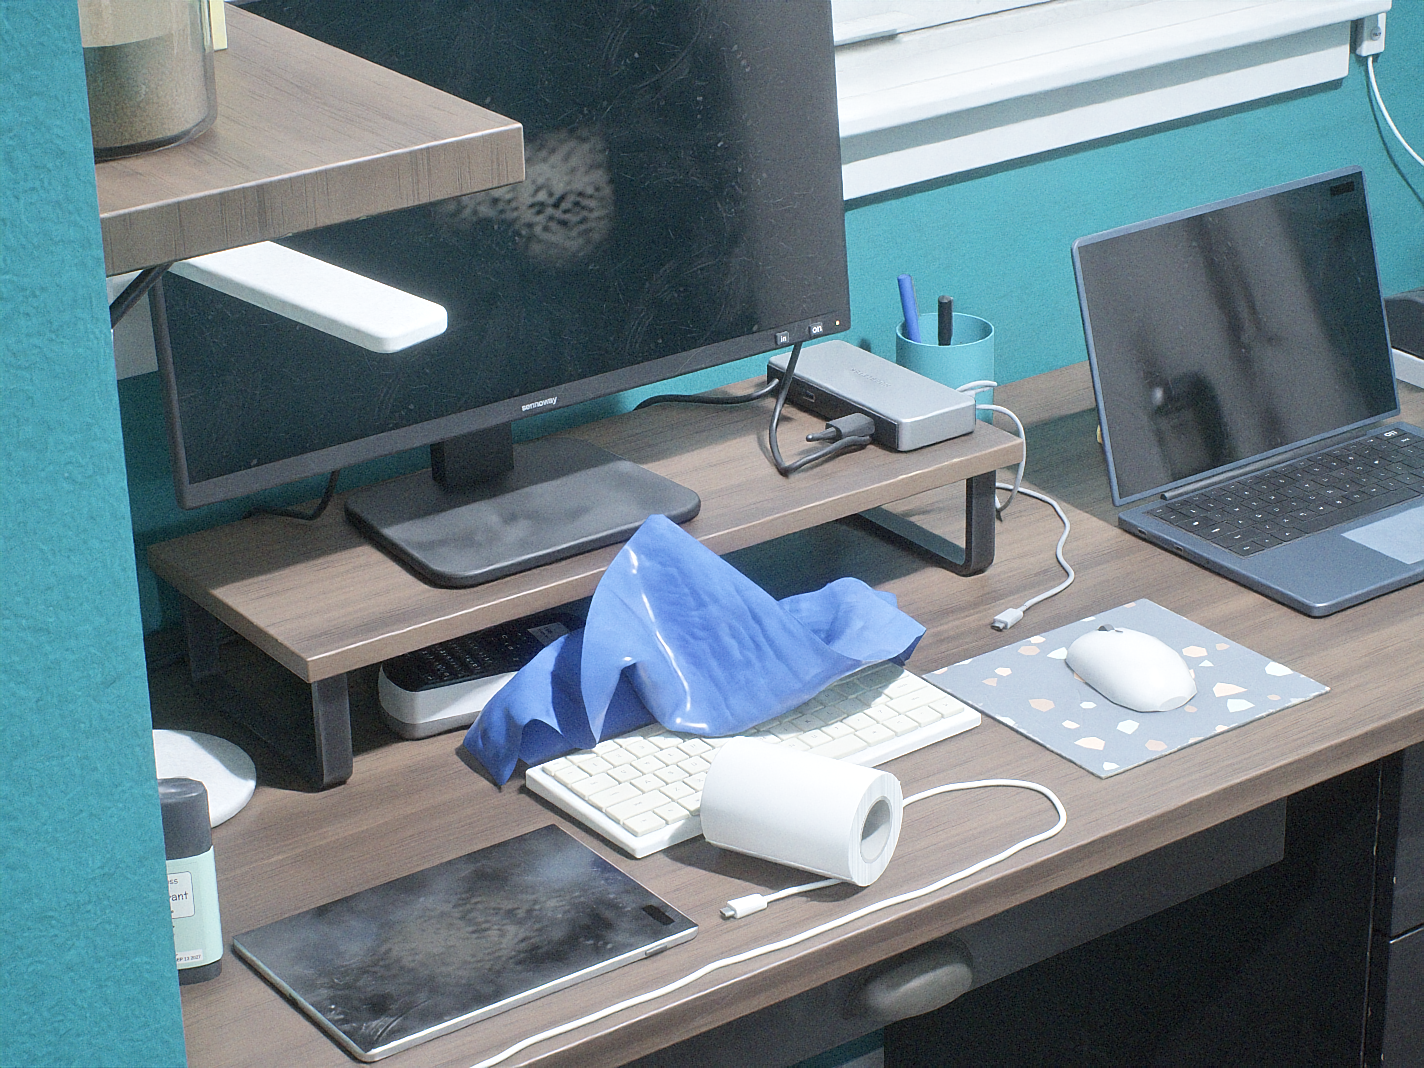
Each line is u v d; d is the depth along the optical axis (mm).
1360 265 2624
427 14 2085
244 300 1863
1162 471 2518
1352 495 2515
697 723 2152
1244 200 2552
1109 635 2250
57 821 1081
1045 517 2524
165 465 2347
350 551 2223
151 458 2338
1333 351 2612
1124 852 2076
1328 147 2959
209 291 2041
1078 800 2101
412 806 2115
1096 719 2199
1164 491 2521
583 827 2083
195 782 1884
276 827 2093
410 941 1941
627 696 2183
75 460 1042
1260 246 2563
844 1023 2019
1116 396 2488
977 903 2010
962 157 2685
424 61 2092
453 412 2167
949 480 2350
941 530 2506
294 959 1926
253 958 1930
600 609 2137
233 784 2116
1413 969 2353
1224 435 2551
